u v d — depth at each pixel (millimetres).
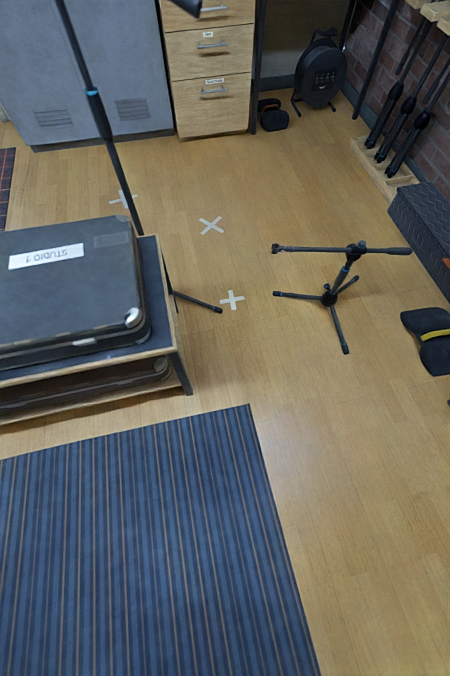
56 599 984
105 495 1117
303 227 1753
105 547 1045
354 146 2050
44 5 1503
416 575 1011
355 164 2015
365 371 1340
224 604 974
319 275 1590
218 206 1840
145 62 1762
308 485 1132
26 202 1861
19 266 821
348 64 2320
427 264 1581
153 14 1605
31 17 1527
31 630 952
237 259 1645
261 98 2404
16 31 1557
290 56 2298
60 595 988
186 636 941
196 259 1647
